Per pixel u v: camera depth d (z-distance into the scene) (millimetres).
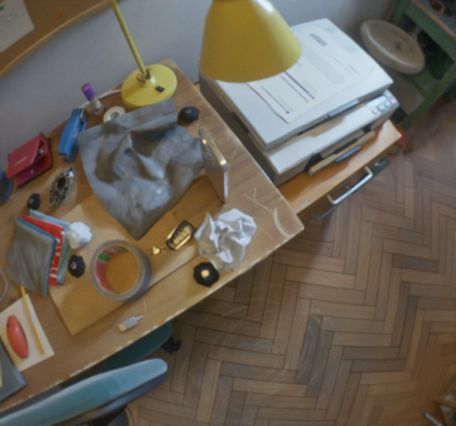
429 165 1426
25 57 365
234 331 1189
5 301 478
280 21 283
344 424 1072
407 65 841
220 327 1191
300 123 592
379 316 1215
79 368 458
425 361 1150
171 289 508
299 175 721
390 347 1176
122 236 523
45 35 363
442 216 1351
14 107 457
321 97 611
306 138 629
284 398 1114
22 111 485
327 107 607
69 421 261
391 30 922
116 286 500
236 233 500
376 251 1292
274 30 279
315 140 628
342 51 659
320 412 1094
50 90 502
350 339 1187
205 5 561
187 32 618
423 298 1237
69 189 531
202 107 601
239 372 1143
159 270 511
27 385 432
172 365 1139
